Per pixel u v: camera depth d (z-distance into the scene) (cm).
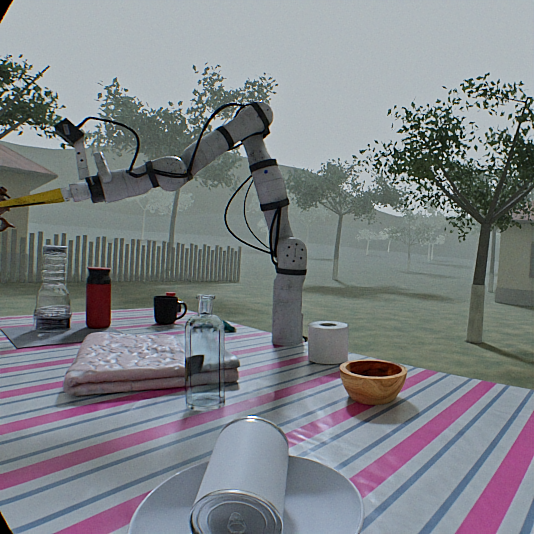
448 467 51.8
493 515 40.9
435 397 81.1
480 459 54.7
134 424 50.6
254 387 75.0
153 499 29.9
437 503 42.8
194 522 28.1
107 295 102.7
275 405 67.4
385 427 63.7
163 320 119.4
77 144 69.6
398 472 49.4
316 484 39.5
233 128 96.9
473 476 49.7
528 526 39.0
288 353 105.0
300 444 54.0
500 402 80.5
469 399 81.3
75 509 31.7
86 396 56.6
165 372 65.8
